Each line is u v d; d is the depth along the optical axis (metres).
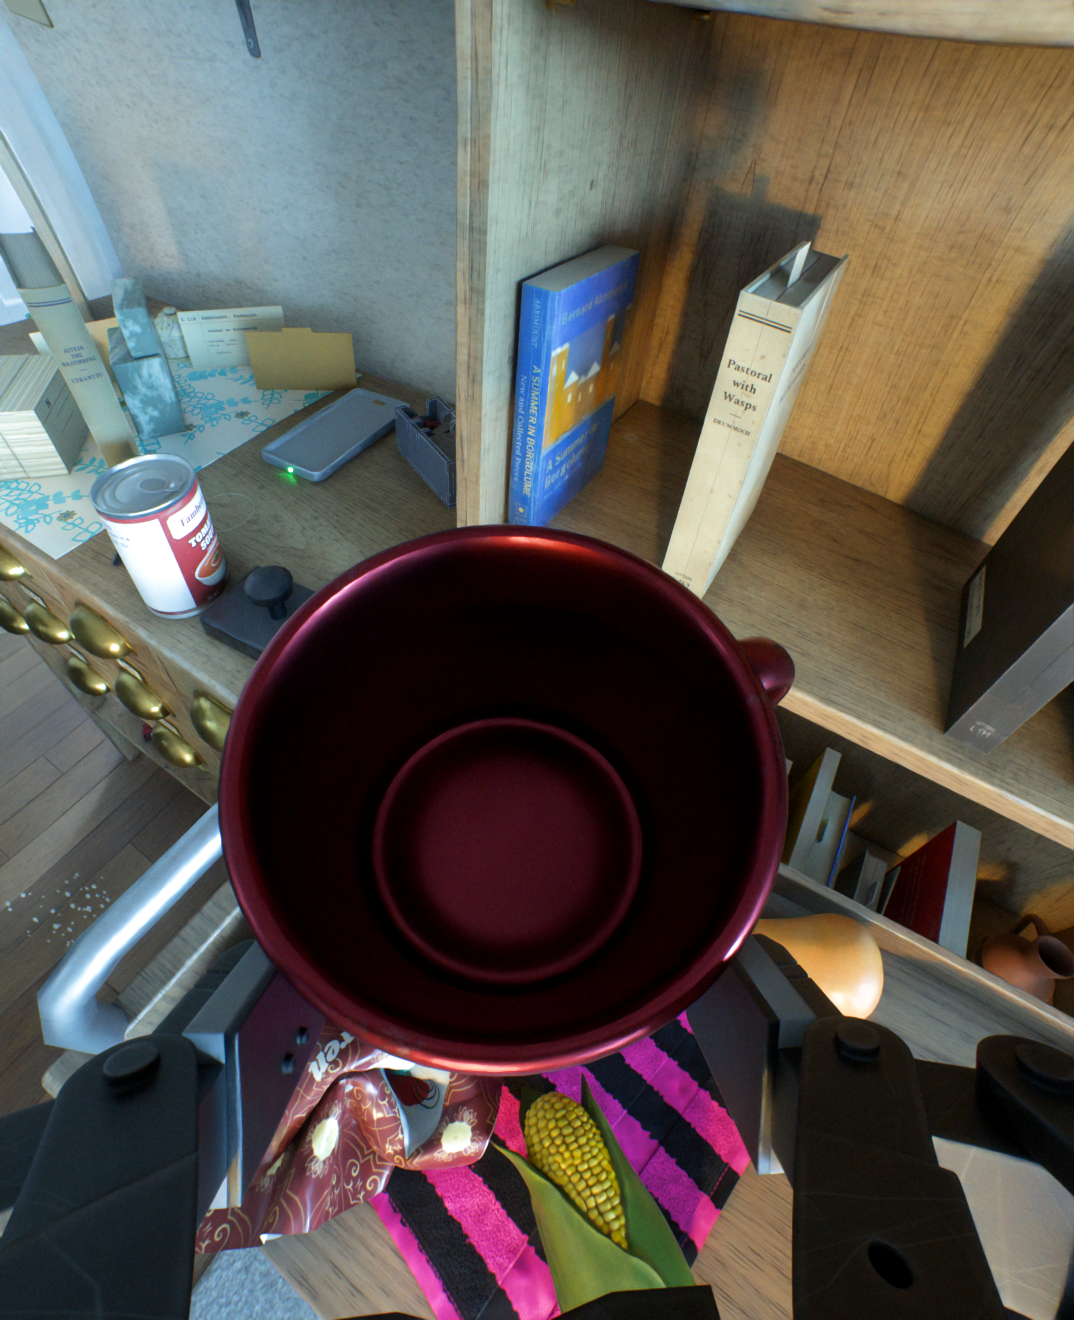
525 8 0.238
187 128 0.691
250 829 0.089
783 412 0.388
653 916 0.132
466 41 0.236
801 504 0.518
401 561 0.113
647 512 0.487
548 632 0.141
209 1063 0.068
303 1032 0.089
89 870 1.128
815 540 0.488
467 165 0.270
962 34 0.177
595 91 0.306
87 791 1.231
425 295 0.688
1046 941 0.651
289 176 0.666
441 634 0.137
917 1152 0.052
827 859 0.615
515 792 0.170
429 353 0.741
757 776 0.100
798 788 0.718
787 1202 0.317
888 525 0.514
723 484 0.352
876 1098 0.058
